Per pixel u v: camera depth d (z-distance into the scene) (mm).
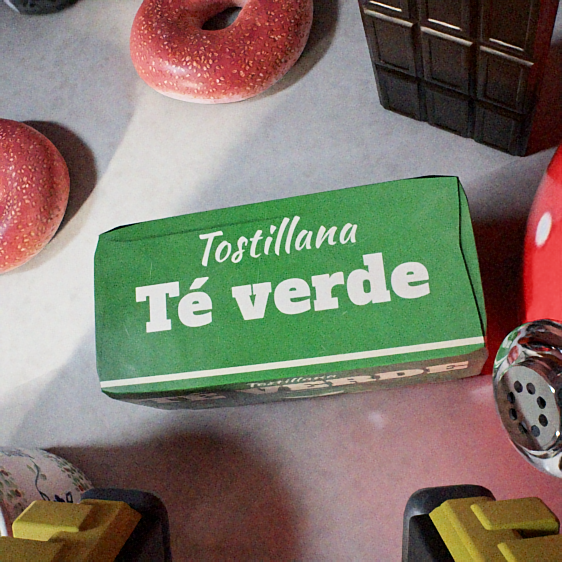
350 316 239
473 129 314
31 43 400
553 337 151
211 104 362
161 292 256
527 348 157
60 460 311
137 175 360
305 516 299
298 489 303
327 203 251
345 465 301
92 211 361
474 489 100
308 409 311
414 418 300
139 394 251
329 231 248
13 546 86
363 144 338
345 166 337
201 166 353
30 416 339
